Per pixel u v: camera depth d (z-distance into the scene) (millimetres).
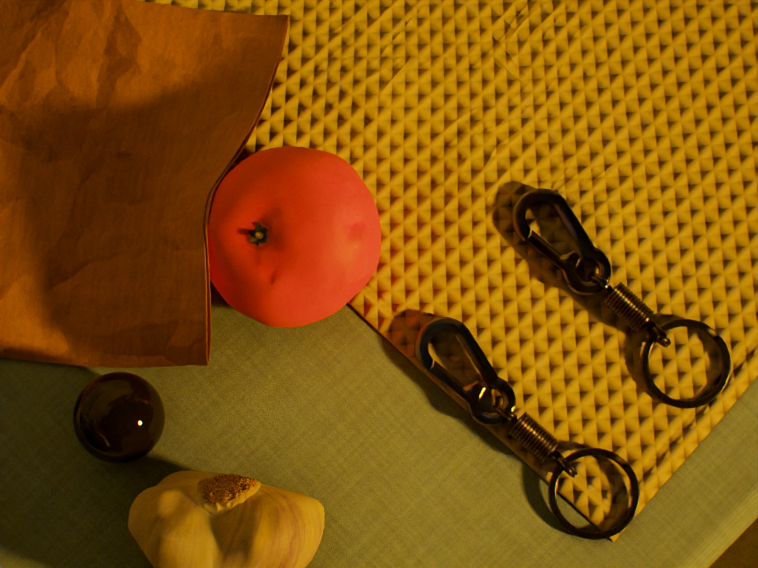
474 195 631
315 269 581
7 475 615
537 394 616
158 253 616
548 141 637
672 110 639
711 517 606
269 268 584
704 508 607
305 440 615
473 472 611
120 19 650
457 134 639
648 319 621
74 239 632
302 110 642
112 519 610
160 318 609
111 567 606
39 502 612
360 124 638
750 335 619
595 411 614
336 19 650
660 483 608
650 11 648
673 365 617
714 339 617
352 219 585
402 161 636
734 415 614
